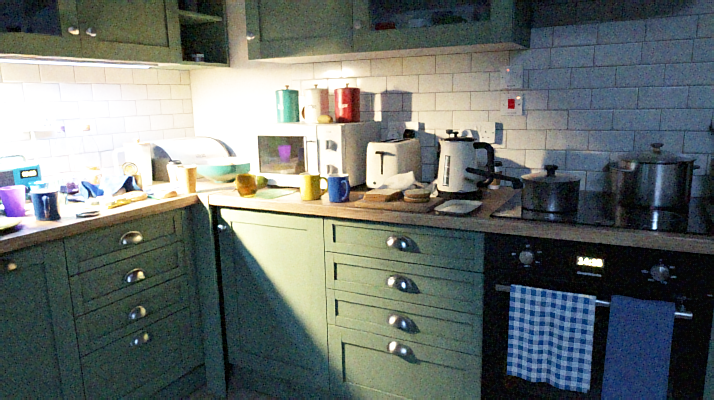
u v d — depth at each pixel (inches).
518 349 61.30
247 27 87.79
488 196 76.45
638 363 54.75
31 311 63.97
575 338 57.72
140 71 101.51
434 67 86.47
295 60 91.45
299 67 98.90
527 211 65.10
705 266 52.71
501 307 63.80
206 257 85.84
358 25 76.76
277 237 80.40
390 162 77.79
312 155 82.88
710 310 53.23
